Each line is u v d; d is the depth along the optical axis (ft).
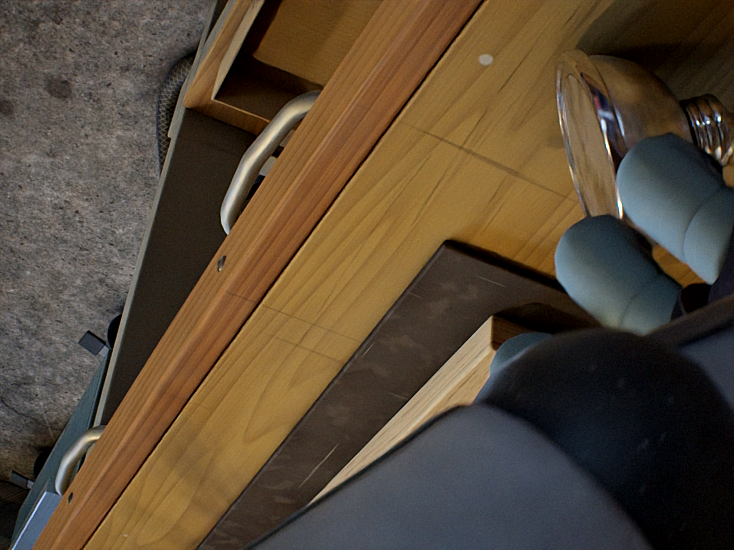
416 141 1.573
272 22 4.228
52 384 7.622
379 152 1.594
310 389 2.027
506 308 1.796
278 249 1.762
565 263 0.618
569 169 1.585
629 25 1.394
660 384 0.278
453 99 1.512
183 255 4.229
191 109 4.606
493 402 0.291
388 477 0.268
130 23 5.311
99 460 2.380
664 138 0.560
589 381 0.278
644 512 0.267
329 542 0.253
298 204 1.685
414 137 1.568
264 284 1.826
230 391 2.055
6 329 7.209
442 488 0.260
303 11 4.179
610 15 1.386
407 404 1.997
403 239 1.721
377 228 1.708
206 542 2.470
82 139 5.903
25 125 5.859
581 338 0.293
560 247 0.624
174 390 2.070
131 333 3.965
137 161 5.991
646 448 0.269
